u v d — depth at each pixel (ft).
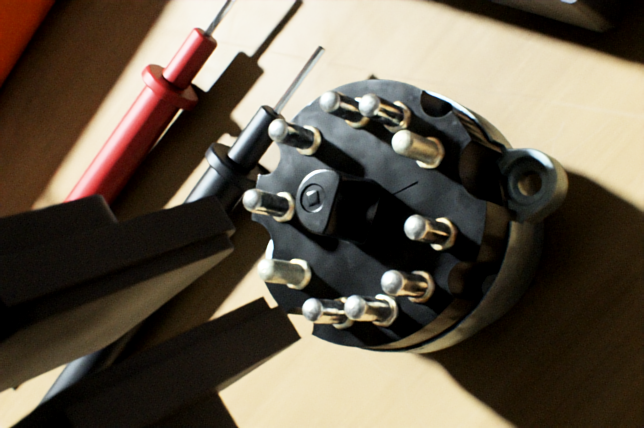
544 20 0.676
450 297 0.556
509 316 0.661
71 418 0.317
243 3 0.812
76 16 0.910
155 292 0.416
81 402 0.323
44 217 0.390
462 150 0.564
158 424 0.376
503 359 0.660
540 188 0.662
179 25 0.845
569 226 0.649
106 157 0.814
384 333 0.574
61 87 0.908
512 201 0.601
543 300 0.651
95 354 0.798
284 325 0.415
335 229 0.560
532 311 0.654
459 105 0.603
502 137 0.612
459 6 0.711
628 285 0.624
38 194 0.905
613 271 0.630
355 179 0.565
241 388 0.763
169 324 0.807
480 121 0.598
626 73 0.643
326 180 0.558
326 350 0.729
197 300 0.796
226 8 0.782
